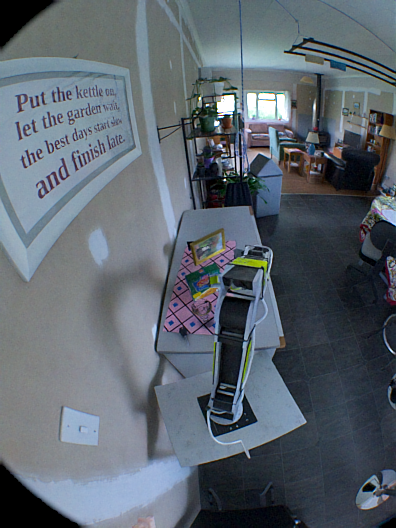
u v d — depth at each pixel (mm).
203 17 1172
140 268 651
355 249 2260
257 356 629
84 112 282
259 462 811
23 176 168
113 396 351
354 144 4312
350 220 2747
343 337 1459
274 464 787
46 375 184
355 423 903
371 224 1542
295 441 902
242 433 436
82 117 281
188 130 1694
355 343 1398
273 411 483
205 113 1366
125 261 546
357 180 3315
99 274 407
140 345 569
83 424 208
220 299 347
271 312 767
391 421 808
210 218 1285
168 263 994
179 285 885
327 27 1131
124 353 461
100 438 238
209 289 816
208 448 399
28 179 180
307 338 1500
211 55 3056
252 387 549
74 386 240
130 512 130
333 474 629
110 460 223
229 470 773
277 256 2235
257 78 5007
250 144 5923
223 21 1334
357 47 1460
